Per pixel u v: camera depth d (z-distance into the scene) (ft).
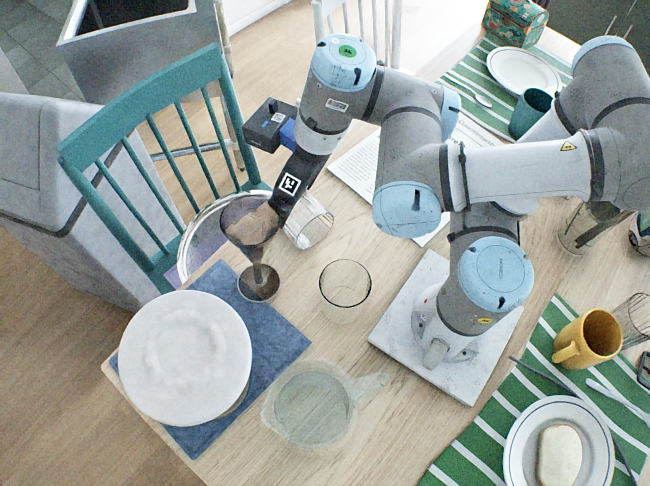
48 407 4.079
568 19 6.246
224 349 1.483
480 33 3.354
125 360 1.451
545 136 1.331
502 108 2.888
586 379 1.968
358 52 1.266
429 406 1.937
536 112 2.459
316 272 2.265
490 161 1.105
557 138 1.291
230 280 2.220
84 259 3.252
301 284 2.231
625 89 0.988
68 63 3.450
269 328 2.102
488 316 1.529
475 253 1.518
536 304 2.187
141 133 5.975
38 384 4.195
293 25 7.264
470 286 1.472
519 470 1.729
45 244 3.264
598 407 1.899
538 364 2.020
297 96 6.334
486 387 1.977
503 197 1.137
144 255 3.163
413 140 1.222
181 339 1.496
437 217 1.164
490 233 1.596
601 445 1.755
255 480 1.765
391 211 1.162
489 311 1.493
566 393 1.941
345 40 1.275
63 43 3.248
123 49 3.518
